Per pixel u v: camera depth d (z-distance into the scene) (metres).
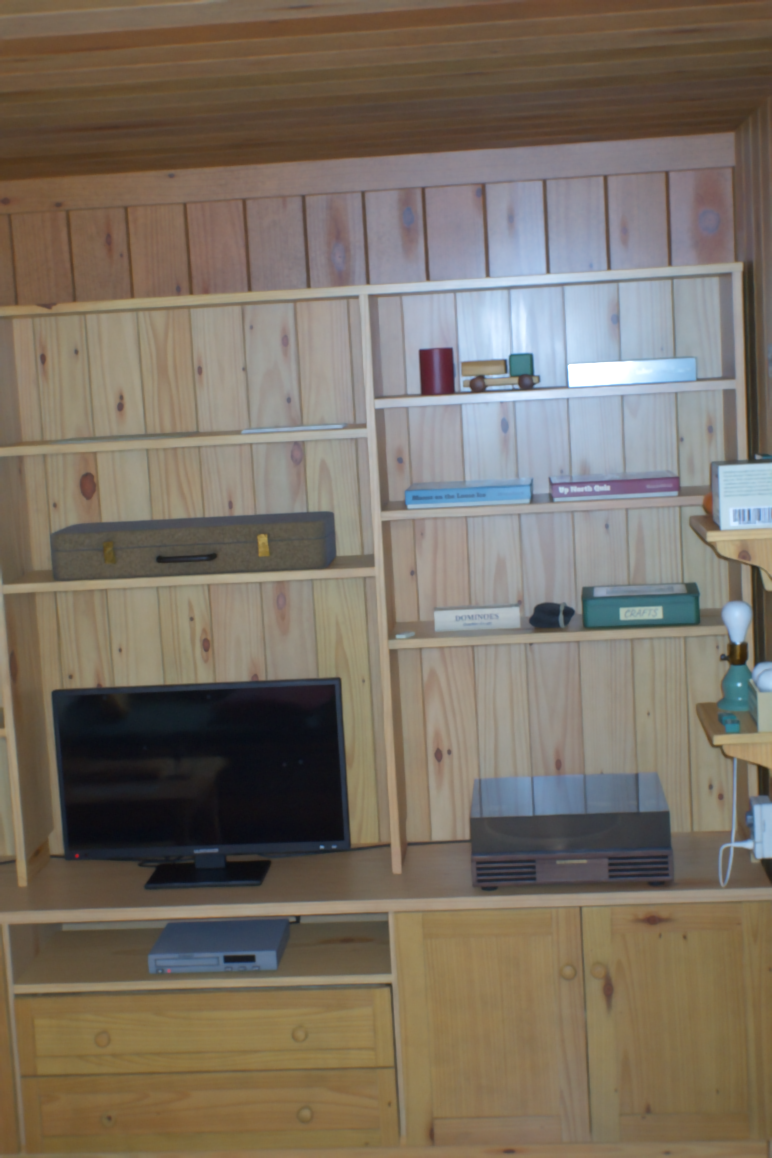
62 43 2.344
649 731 4.024
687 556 3.966
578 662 4.017
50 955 3.967
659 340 3.909
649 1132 3.699
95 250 3.987
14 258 4.004
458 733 4.058
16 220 3.992
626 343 3.915
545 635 3.763
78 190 3.953
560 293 3.912
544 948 3.672
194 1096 3.773
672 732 4.021
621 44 2.607
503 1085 3.718
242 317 3.976
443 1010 3.706
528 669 4.027
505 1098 3.721
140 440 3.775
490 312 3.929
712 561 3.963
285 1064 3.740
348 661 4.056
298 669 4.067
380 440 3.828
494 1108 3.726
